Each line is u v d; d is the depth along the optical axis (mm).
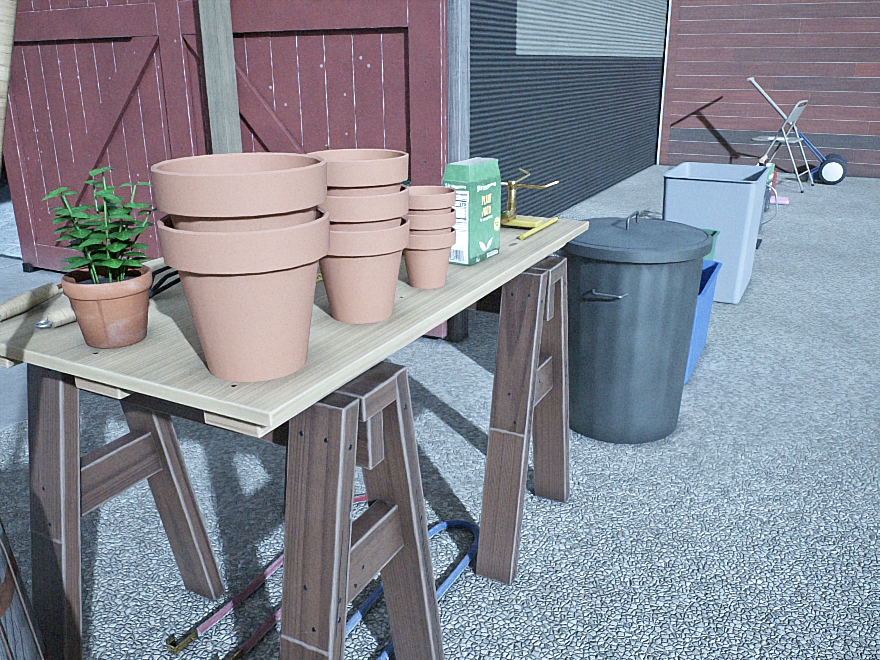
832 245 4854
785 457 2262
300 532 1043
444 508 2019
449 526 1926
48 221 4161
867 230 5282
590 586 1713
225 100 3209
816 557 1803
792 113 6678
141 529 1931
